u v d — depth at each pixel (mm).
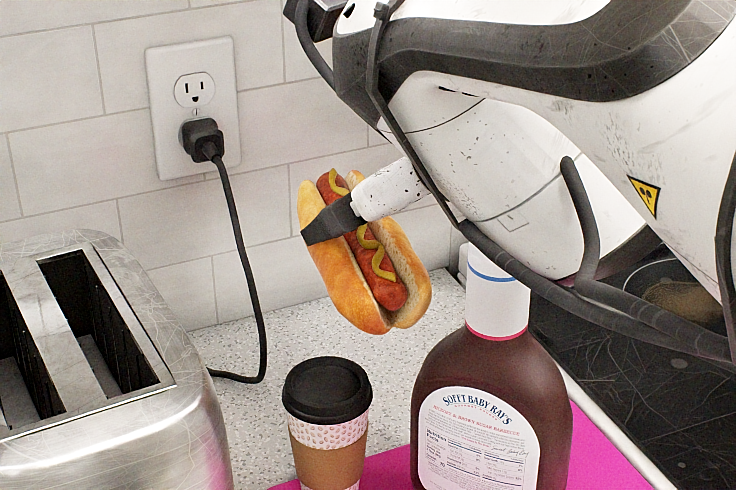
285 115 939
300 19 626
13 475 589
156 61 860
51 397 675
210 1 860
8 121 840
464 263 1071
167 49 859
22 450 601
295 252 1015
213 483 651
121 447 609
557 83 348
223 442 657
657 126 318
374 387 943
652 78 317
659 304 1040
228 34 880
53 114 852
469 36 396
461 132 481
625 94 323
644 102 320
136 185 912
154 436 617
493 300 682
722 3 315
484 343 704
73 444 605
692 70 313
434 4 441
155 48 858
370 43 465
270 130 940
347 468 785
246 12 877
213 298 1002
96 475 604
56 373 655
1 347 781
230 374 943
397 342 997
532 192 490
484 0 408
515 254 522
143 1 838
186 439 627
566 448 741
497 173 488
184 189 933
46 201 886
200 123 890
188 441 628
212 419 643
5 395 748
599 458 865
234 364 969
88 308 800
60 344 679
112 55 848
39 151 862
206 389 648
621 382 942
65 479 597
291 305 1043
